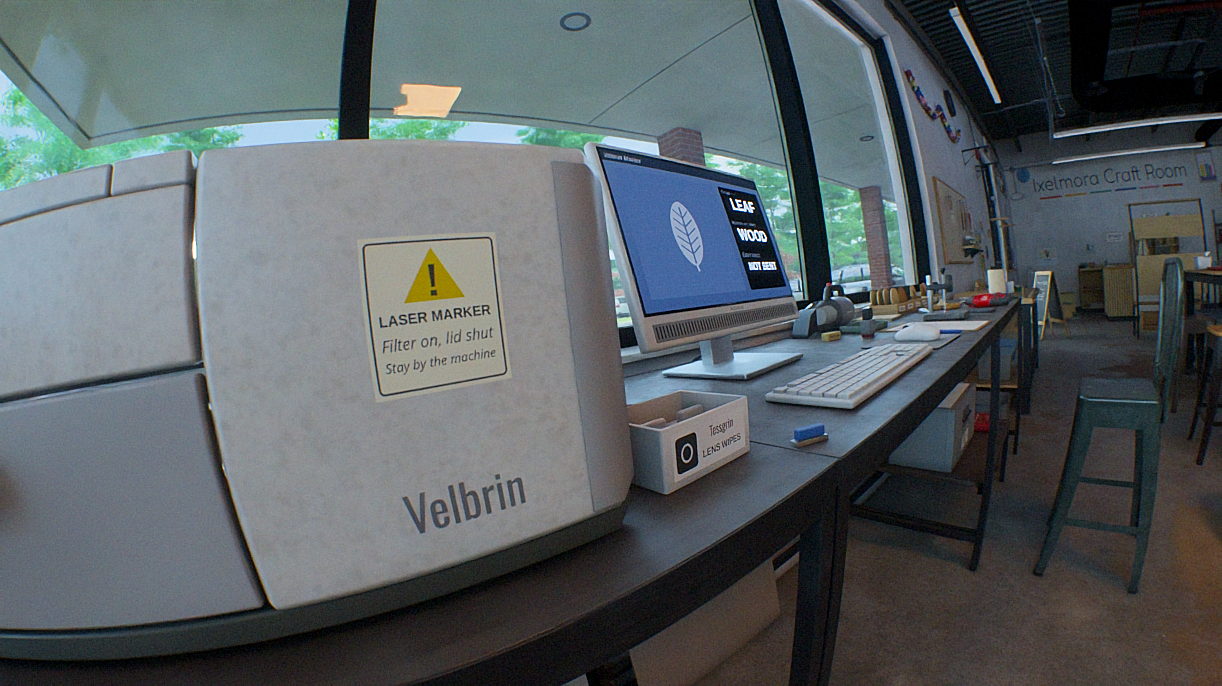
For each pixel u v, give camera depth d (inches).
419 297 7.76
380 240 7.32
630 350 41.62
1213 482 25.19
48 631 2.59
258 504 5.93
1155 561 23.68
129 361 4.63
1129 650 16.68
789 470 13.69
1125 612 21.17
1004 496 55.91
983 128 238.06
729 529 10.64
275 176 6.16
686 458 13.85
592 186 10.22
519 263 8.94
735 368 32.20
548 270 9.31
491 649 6.92
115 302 4.45
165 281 5.05
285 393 6.35
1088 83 96.48
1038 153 246.39
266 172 6.05
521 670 7.05
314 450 6.61
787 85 62.62
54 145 229.44
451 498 8.02
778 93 64.39
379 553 7.15
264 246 6.12
